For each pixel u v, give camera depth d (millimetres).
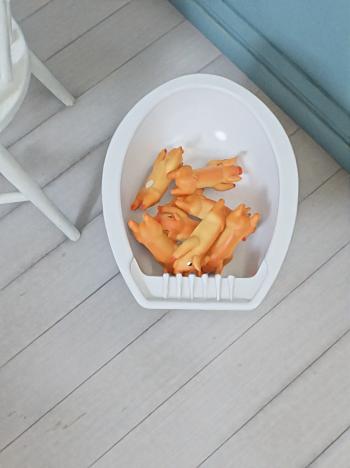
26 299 1381
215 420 1283
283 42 1338
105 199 1021
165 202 1145
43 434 1286
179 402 1298
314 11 1179
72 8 1635
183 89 1089
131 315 1361
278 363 1316
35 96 1551
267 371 1312
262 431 1273
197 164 1165
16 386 1320
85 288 1385
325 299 1358
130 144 1068
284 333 1337
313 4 1168
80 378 1321
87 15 1626
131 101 1537
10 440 1285
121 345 1341
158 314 1360
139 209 1127
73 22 1620
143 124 1087
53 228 1434
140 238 1014
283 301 1359
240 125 1125
